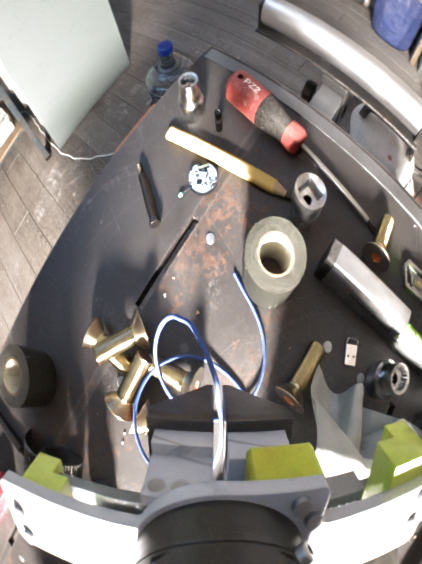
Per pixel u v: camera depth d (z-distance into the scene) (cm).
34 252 115.7
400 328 19.8
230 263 26.3
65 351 25.4
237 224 27.1
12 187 126.8
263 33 33.0
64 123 122.0
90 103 130.1
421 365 20.7
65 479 8.2
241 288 25.4
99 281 26.8
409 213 26.1
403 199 26.5
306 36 28.7
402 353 22.3
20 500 6.3
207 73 32.1
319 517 6.0
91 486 8.6
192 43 139.1
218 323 25.1
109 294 26.4
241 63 32.2
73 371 24.9
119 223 28.0
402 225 26.0
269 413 10.1
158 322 25.5
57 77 103.4
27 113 140.4
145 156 29.6
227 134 29.5
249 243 21.4
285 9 28.4
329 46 27.6
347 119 66.1
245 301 25.4
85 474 22.5
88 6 93.8
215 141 29.4
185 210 27.8
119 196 28.7
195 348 24.8
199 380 23.0
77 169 123.9
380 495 6.7
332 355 23.8
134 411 20.8
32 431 23.6
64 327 25.9
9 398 19.8
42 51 88.2
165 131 30.2
